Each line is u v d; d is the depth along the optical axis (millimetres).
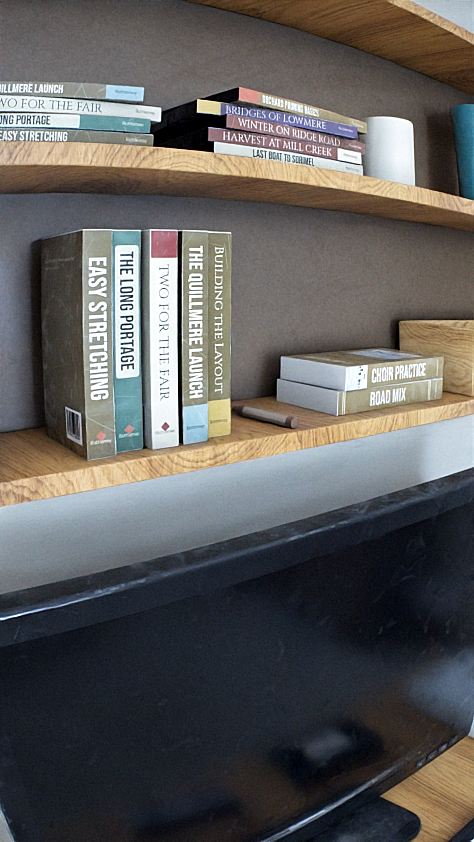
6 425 631
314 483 913
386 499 723
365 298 895
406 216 853
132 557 759
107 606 512
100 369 528
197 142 553
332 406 716
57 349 565
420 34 711
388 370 747
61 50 571
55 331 564
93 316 515
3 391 623
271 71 729
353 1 623
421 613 784
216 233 578
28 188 557
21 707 477
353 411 726
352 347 896
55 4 549
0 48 530
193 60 664
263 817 694
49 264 562
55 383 578
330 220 831
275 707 657
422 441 1043
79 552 716
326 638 681
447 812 858
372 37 746
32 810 496
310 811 751
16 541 667
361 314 895
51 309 567
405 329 913
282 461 870
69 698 504
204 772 616
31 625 473
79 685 508
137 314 547
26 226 601
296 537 625
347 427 684
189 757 598
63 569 707
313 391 738
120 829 563
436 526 761
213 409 614
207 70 678
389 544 711
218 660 594
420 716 852
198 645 576
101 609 509
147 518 762
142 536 763
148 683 550
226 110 546
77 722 512
